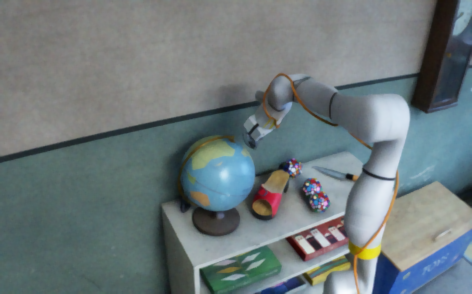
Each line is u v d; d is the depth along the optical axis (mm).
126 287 1661
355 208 800
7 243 1248
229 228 1388
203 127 1410
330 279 891
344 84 1639
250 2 1231
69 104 1119
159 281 1743
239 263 1568
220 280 1492
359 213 795
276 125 1121
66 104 1114
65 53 1033
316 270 1916
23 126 1077
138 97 1224
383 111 703
